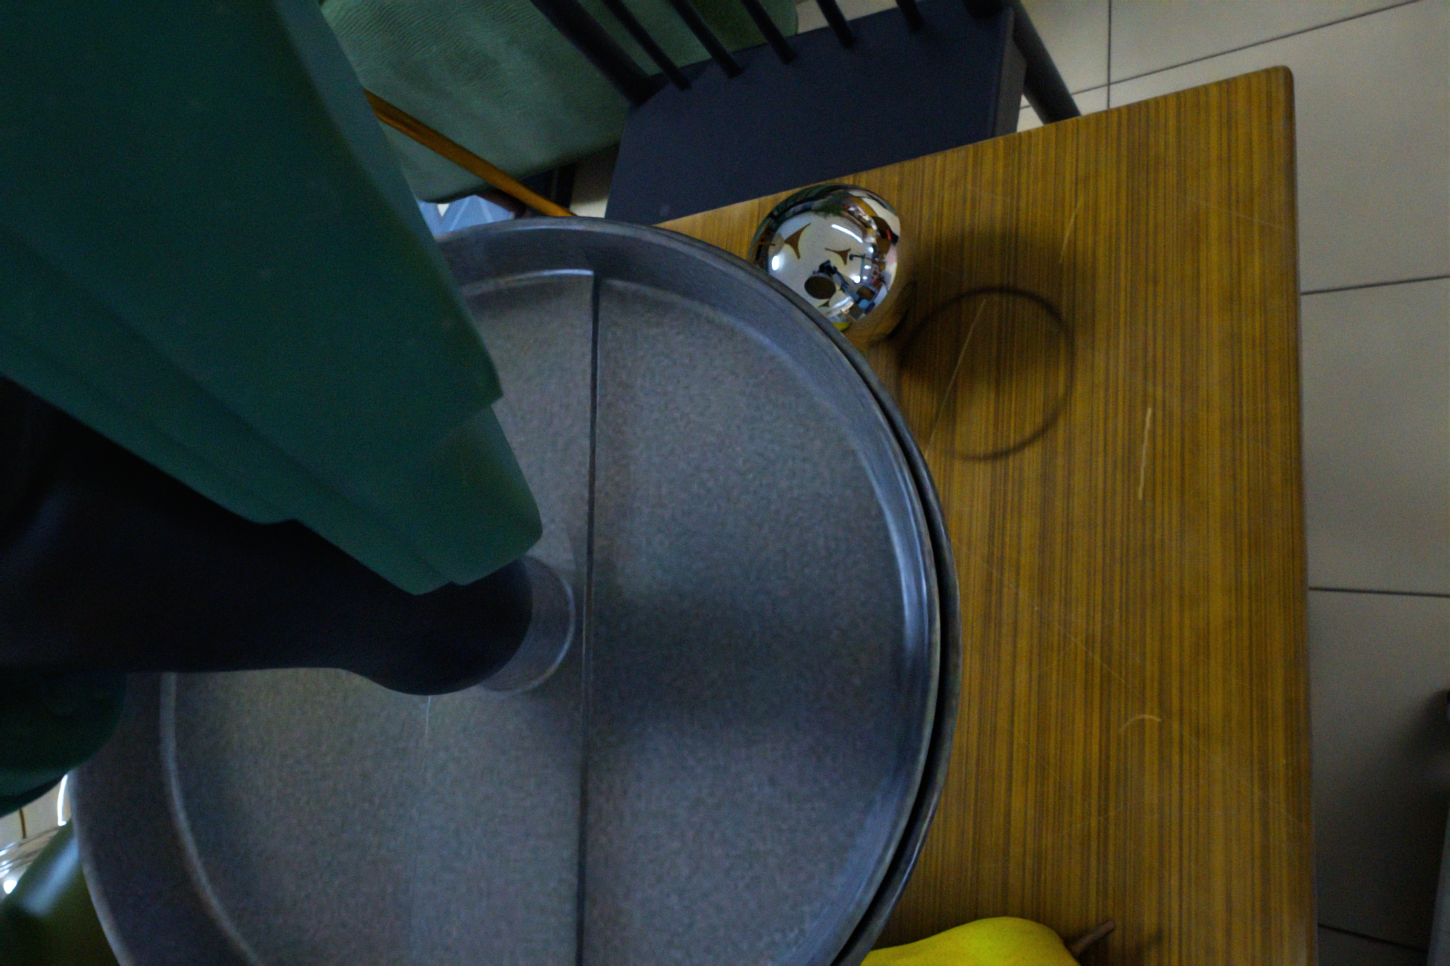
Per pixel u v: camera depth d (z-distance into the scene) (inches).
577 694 4.49
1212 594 9.03
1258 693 8.61
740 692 4.41
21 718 2.25
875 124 26.74
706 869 4.17
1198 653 8.99
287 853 4.59
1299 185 35.17
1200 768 8.77
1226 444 9.24
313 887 4.50
